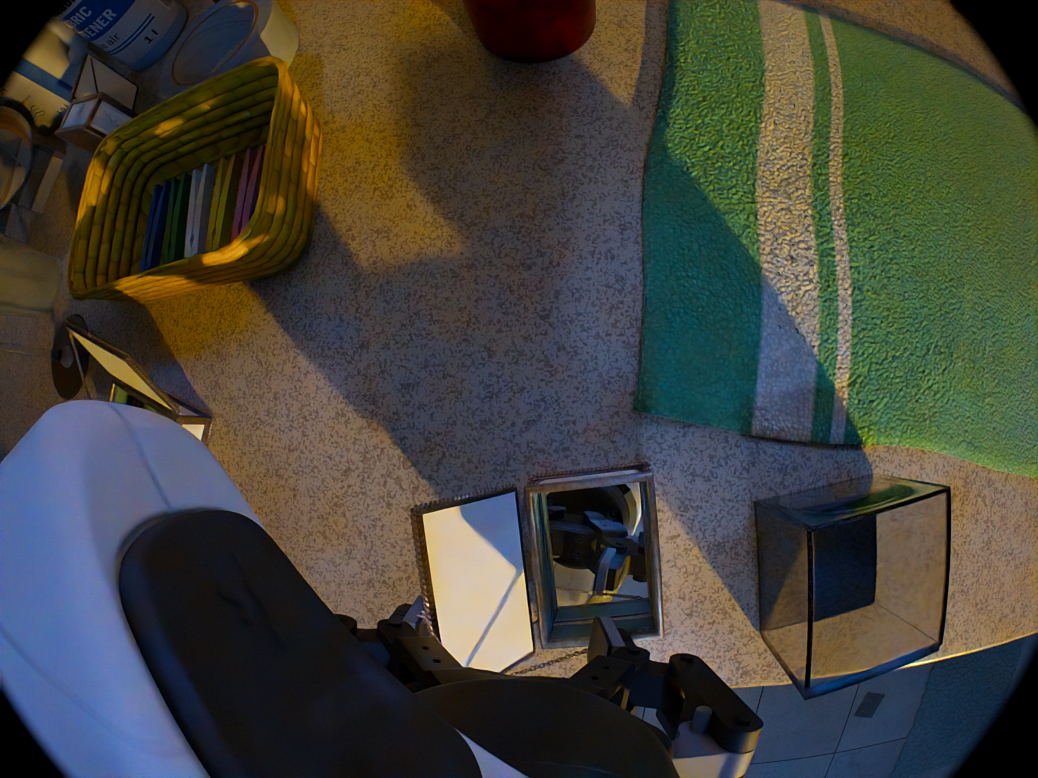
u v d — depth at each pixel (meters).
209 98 0.259
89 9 0.239
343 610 0.280
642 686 0.155
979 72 0.221
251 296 0.303
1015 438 0.208
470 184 0.281
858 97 0.239
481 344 0.275
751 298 0.247
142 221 0.321
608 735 0.072
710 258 0.252
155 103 0.343
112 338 0.328
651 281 0.256
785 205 0.247
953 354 0.222
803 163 0.246
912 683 0.941
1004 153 0.214
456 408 0.275
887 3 0.237
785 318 0.244
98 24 0.261
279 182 0.242
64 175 0.367
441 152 0.286
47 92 0.313
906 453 0.230
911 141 0.232
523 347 0.271
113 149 0.274
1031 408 0.206
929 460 0.226
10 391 0.363
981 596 0.209
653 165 0.259
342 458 0.284
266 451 0.294
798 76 0.247
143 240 0.321
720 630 0.243
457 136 0.285
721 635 0.243
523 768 0.058
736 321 0.248
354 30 0.306
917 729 0.912
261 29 0.270
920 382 0.226
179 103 0.255
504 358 0.272
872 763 0.934
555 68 0.278
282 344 0.296
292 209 0.260
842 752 0.962
